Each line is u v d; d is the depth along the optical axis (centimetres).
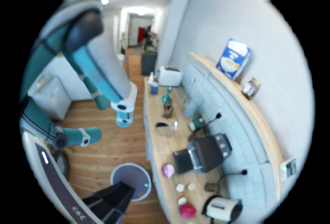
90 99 148.7
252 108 23.4
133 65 299.0
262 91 24.9
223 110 51.7
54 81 60.9
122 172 76.4
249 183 22.4
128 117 6.3
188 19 70.4
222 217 12.6
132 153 115.2
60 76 73.5
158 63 138.7
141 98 193.7
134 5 137.0
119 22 195.7
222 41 42.0
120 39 267.1
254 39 19.8
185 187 36.6
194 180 40.1
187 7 63.0
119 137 125.2
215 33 44.9
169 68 86.1
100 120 132.5
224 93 50.6
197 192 34.6
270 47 12.8
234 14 21.7
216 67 42.7
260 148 24.2
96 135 6.6
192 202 29.8
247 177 25.7
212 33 47.6
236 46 26.9
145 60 229.6
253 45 22.2
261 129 16.9
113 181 65.2
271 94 19.9
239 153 36.6
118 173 74.0
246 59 26.5
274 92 18.1
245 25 20.0
